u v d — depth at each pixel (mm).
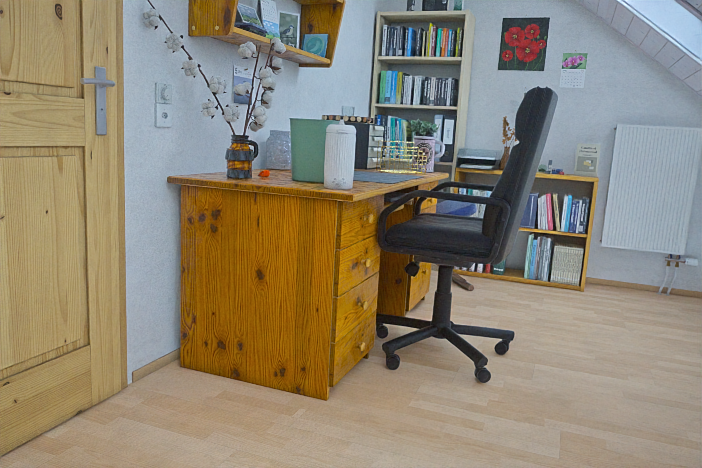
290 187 1963
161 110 2080
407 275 2951
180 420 1867
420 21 4166
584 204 3732
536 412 2064
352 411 1996
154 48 2025
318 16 2984
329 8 2956
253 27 2303
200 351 2228
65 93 1672
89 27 1710
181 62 2170
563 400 2173
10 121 1506
